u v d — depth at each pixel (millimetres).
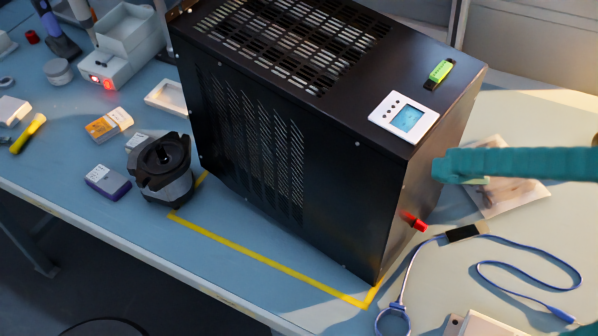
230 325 1740
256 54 744
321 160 760
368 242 829
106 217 1067
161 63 1357
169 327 1754
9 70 1392
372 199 742
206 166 1040
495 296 894
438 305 893
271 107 752
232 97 802
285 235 1004
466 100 734
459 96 698
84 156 1176
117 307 1815
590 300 876
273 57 740
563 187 1018
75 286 1880
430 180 825
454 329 863
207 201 1070
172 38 801
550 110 1144
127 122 1213
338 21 821
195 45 772
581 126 1109
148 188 1032
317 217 883
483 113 1155
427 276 927
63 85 1335
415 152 646
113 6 1523
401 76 719
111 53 1314
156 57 1360
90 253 1961
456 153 570
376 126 669
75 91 1317
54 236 2022
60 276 1911
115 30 1358
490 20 1254
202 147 993
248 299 929
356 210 789
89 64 1307
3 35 1418
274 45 800
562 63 1239
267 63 768
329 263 960
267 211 997
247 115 809
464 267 932
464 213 1001
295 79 716
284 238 1001
